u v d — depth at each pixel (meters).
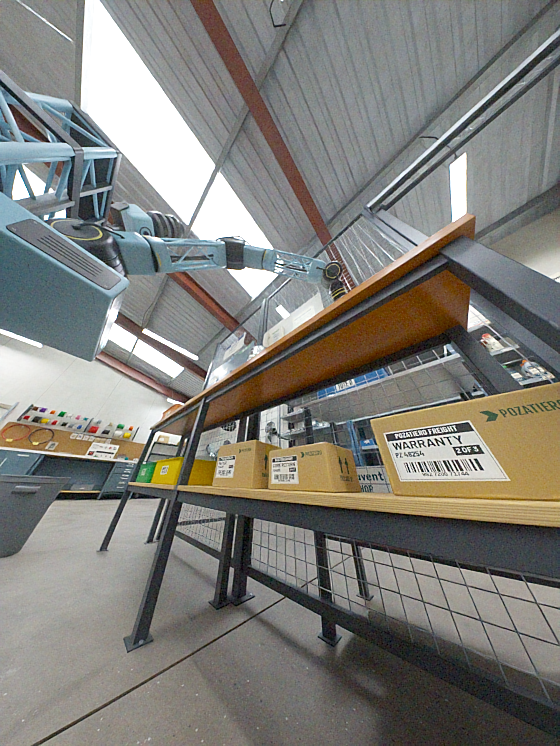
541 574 0.149
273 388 0.871
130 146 2.185
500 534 0.172
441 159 1.001
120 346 5.305
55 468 3.961
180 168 2.274
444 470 0.255
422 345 0.561
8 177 0.294
